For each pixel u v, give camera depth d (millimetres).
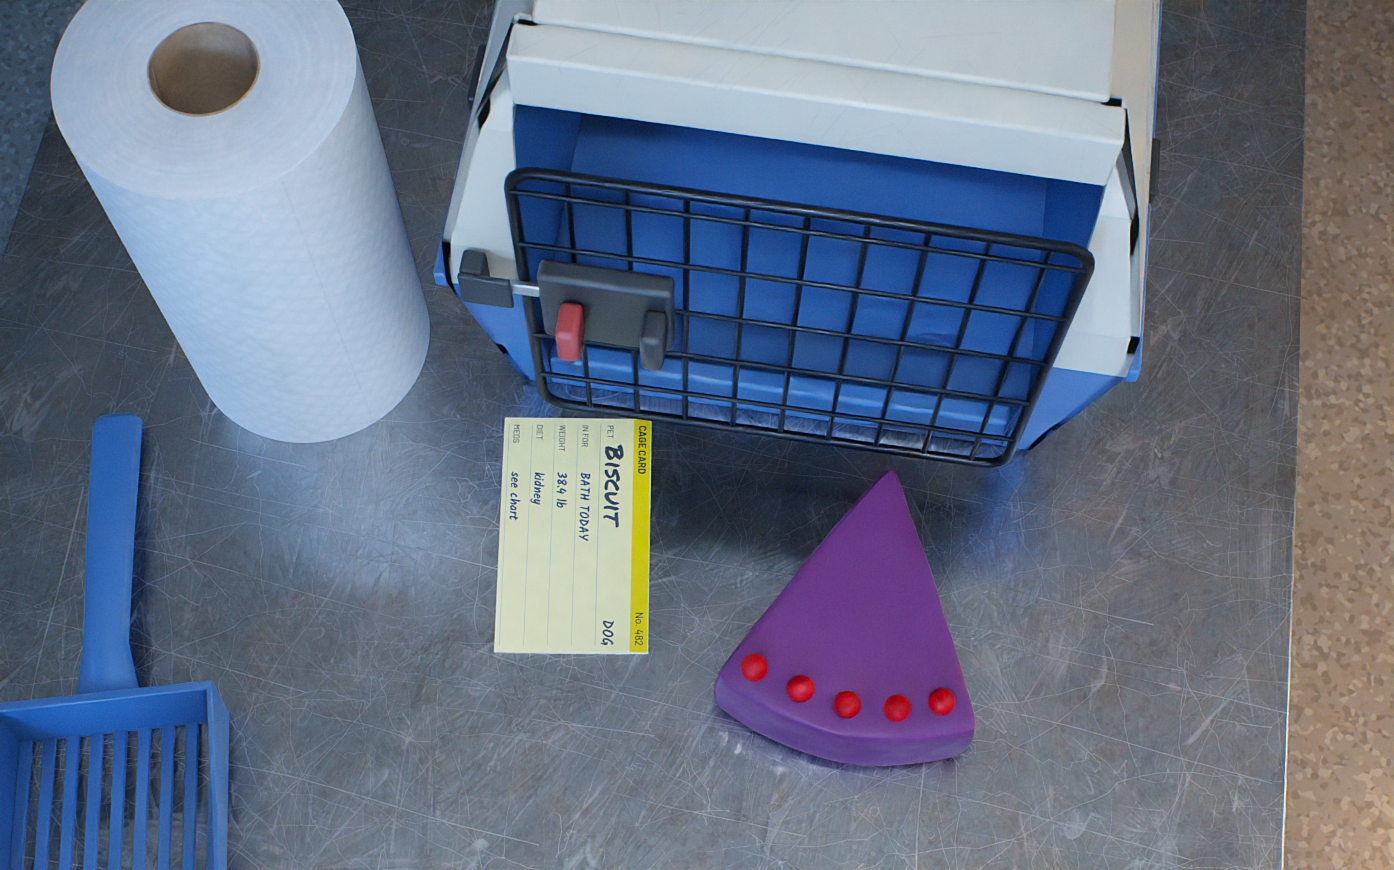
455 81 977
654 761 853
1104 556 898
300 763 846
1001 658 878
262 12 715
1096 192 868
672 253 939
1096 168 676
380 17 990
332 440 902
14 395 904
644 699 863
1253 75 1001
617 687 865
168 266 741
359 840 835
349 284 787
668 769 852
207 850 813
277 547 882
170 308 791
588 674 867
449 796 844
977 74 661
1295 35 1011
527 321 797
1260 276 957
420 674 863
